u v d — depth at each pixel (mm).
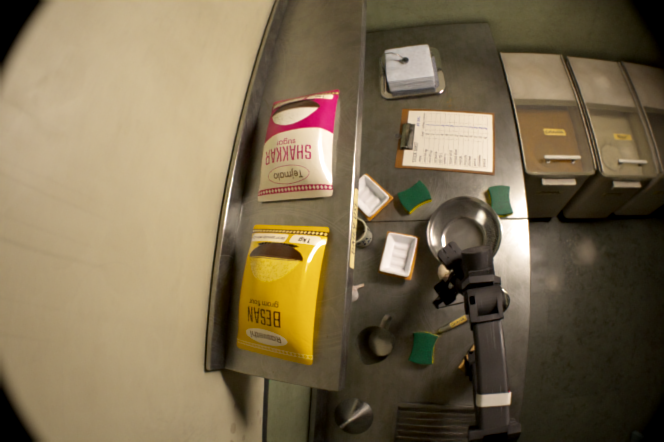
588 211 1325
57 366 241
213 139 532
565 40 1049
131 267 370
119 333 339
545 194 1225
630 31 821
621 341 1254
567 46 1079
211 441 469
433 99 1072
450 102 1047
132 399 337
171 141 439
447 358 849
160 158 421
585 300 1409
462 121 1011
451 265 660
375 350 921
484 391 448
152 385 377
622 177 920
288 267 472
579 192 1213
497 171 936
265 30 669
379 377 897
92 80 293
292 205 551
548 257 1550
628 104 947
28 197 227
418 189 980
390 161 1064
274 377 482
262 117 631
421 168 1019
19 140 209
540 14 963
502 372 453
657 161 859
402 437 804
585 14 864
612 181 977
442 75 1073
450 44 1110
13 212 209
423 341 860
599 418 1171
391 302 947
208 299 515
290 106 555
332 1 675
